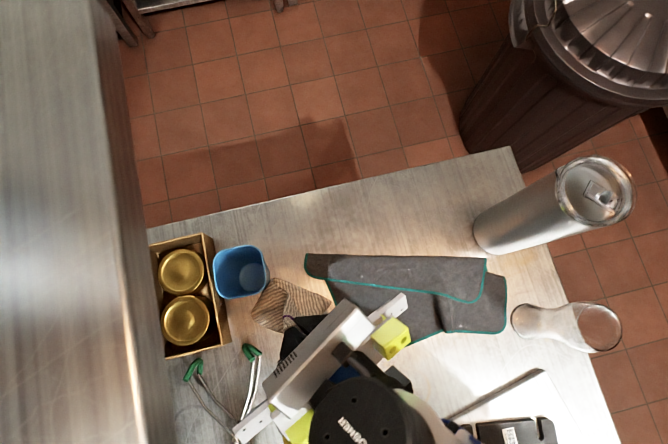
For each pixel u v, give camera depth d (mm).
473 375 522
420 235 563
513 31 984
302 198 574
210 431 504
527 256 558
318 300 524
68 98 145
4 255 132
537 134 1178
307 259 542
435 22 1664
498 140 1318
